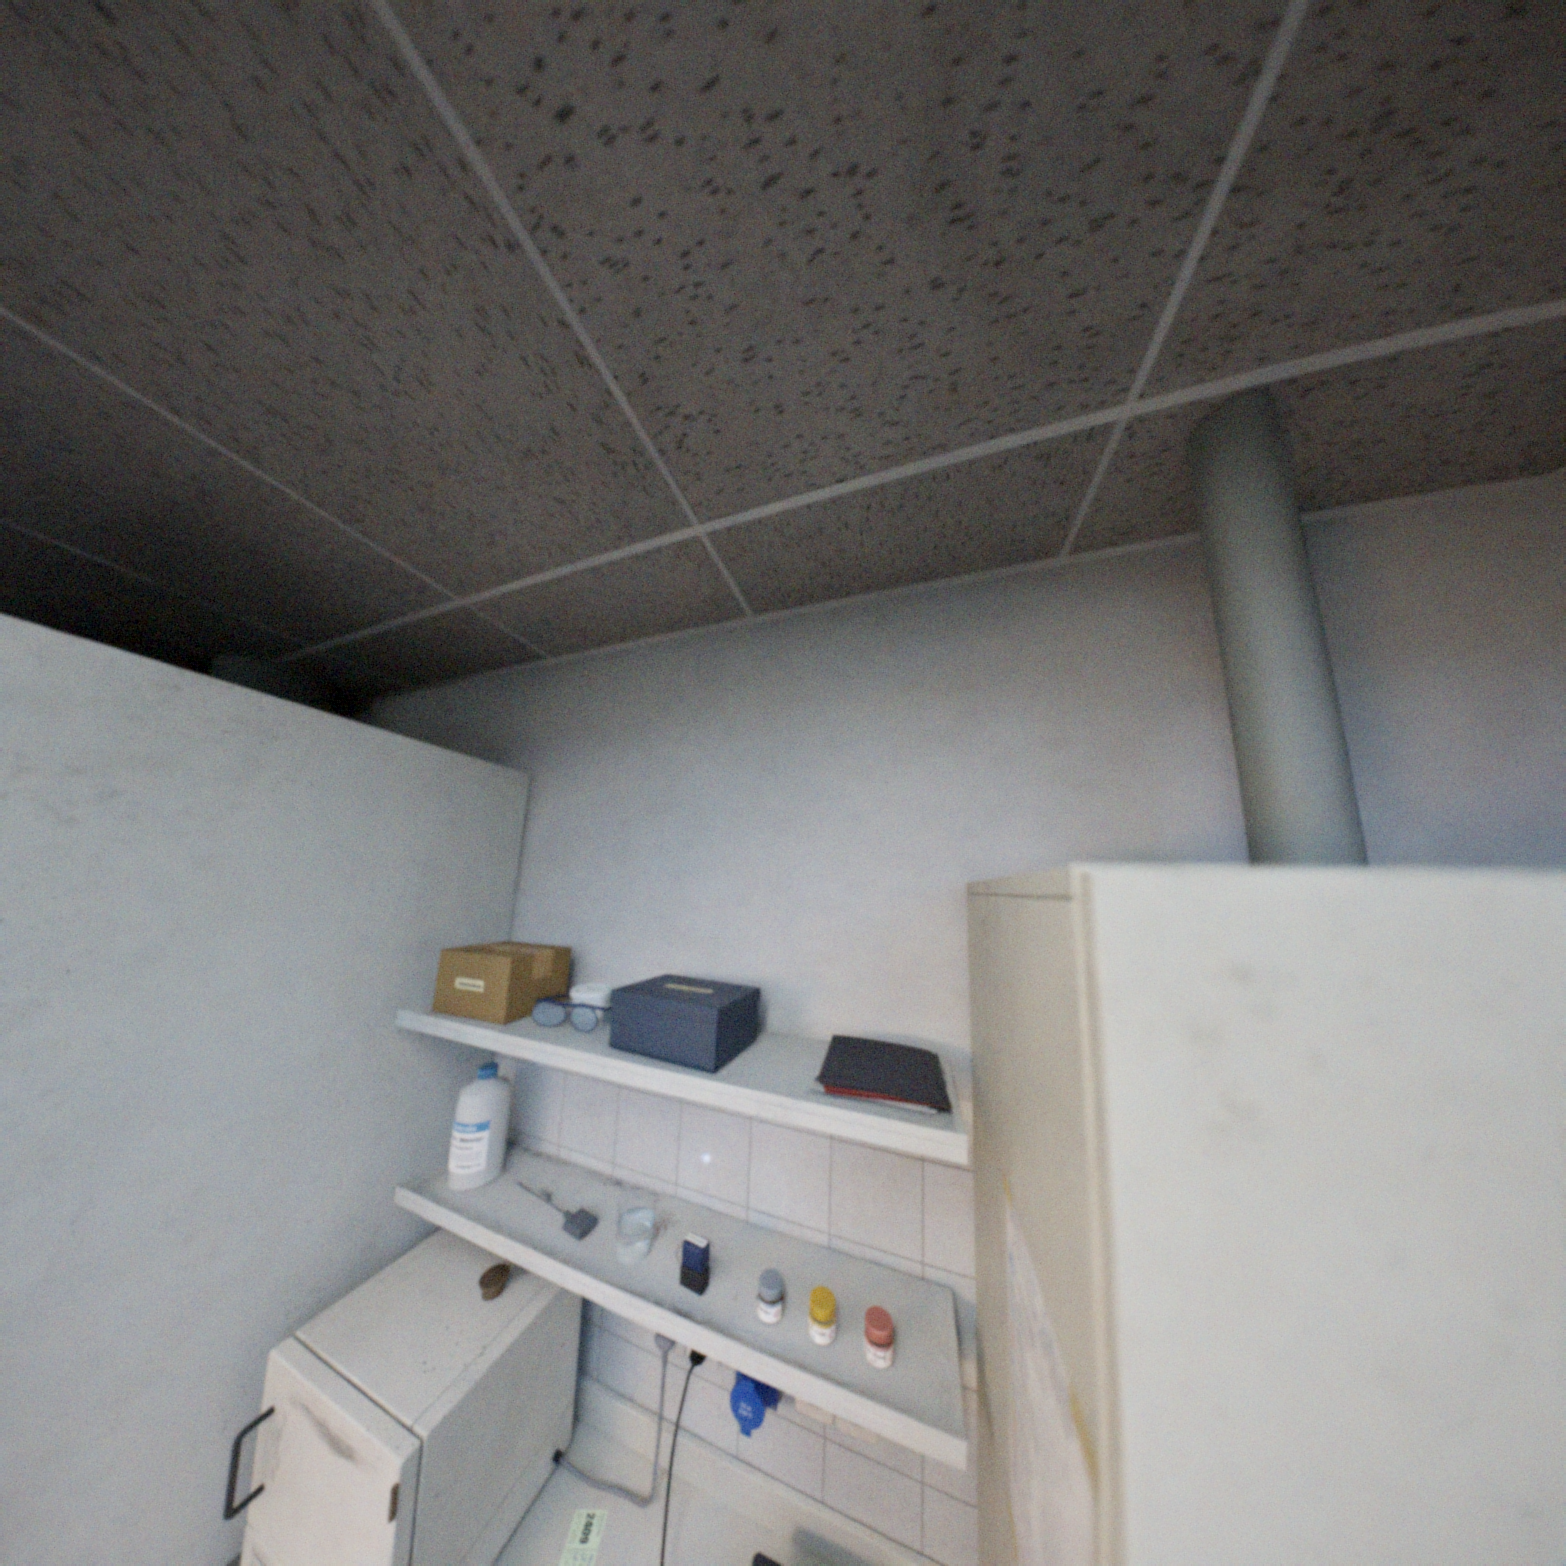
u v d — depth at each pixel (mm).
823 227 343
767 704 850
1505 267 329
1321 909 175
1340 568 568
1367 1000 166
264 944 603
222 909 564
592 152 307
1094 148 294
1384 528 557
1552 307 347
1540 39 228
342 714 1421
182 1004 529
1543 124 258
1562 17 220
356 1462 479
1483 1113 150
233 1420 553
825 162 309
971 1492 548
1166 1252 175
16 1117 419
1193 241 335
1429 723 513
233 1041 571
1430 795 503
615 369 451
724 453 540
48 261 358
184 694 534
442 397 480
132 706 495
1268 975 178
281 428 515
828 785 779
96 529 674
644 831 905
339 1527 473
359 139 299
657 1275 597
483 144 303
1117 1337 177
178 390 470
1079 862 624
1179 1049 185
